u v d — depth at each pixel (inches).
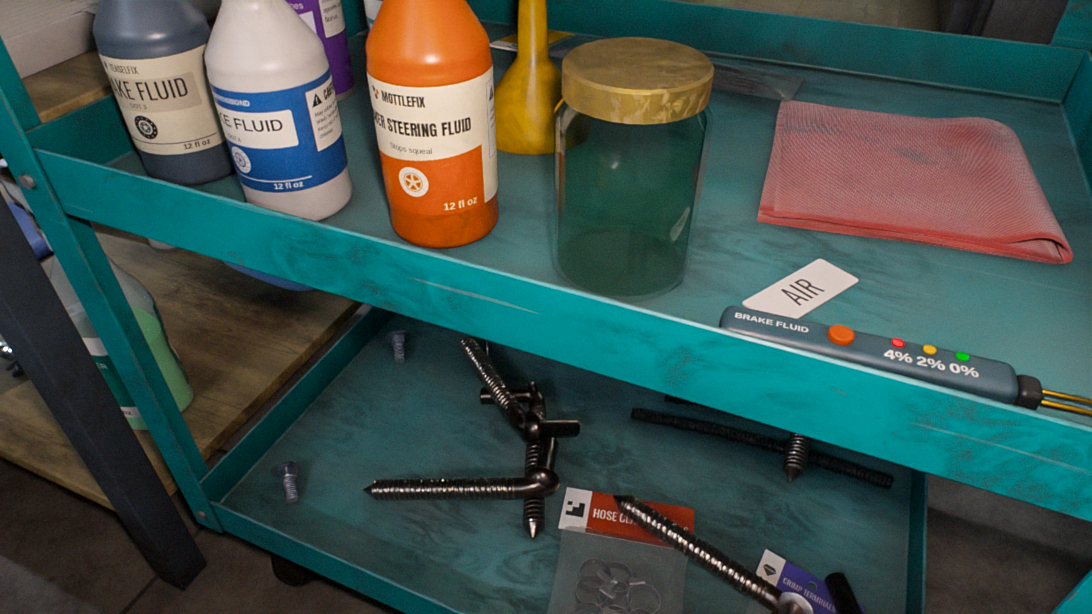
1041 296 14.38
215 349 32.65
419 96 13.36
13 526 31.72
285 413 29.01
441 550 25.06
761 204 16.84
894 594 23.73
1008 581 29.50
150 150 17.26
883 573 24.32
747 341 11.04
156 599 29.02
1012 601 28.82
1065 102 21.46
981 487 10.84
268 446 28.53
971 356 12.05
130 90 16.27
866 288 14.61
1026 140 19.86
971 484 10.89
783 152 18.66
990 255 15.51
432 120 13.67
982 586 29.33
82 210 16.83
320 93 15.12
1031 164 18.76
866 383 10.59
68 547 30.89
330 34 20.98
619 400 30.66
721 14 24.42
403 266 13.31
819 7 90.94
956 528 31.47
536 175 18.39
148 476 25.85
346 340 31.79
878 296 14.40
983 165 17.95
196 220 15.17
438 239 15.44
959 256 15.49
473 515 26.18
